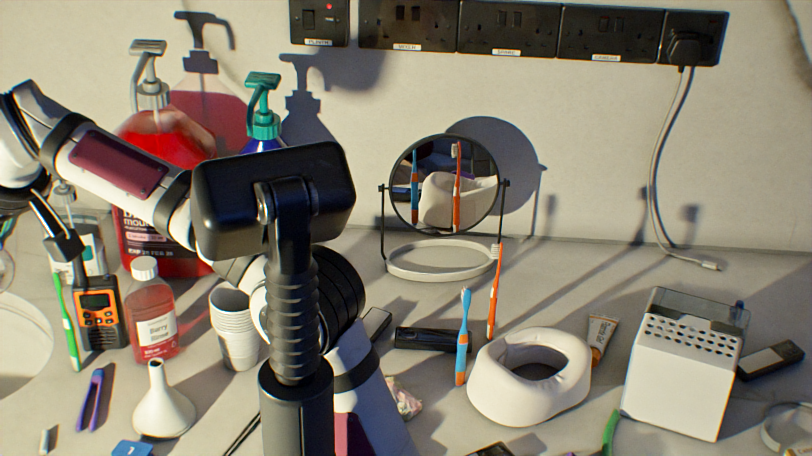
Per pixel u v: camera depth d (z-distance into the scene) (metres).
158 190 0.802
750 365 1.502
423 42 1.558
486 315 1.601
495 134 1.653
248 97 1.642
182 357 1.508
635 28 1.524
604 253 1.736
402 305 1.615
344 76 1.610
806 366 1.530
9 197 0.912
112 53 1.612
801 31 1.520
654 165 1.668
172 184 0.800
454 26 1.540
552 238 1.761
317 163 0.672
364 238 1.750
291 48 1.588
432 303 1.620
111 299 1.460
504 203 1.728
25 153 0.847
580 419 1.432
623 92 1.596
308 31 1.560
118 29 1.587
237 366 1.480
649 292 1.657
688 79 1.576
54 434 1.384
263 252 0.706
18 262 1.673
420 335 1.533
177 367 1.491
